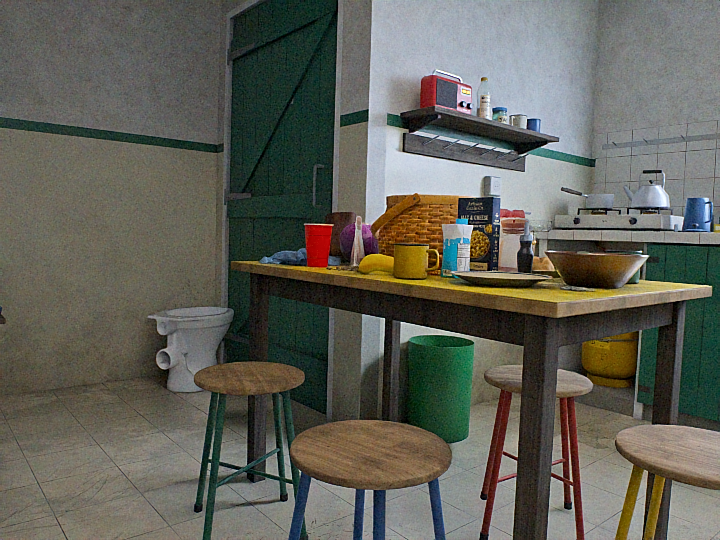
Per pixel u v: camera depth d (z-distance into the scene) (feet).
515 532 3.482
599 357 9.559
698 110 9.639
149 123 10.034
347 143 7.752
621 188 10.698
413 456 3.266
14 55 8.604
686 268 8.034
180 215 10.525
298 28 8.702
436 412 7.435
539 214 10.110
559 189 10.485
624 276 4.002
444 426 7.442
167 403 8.787
